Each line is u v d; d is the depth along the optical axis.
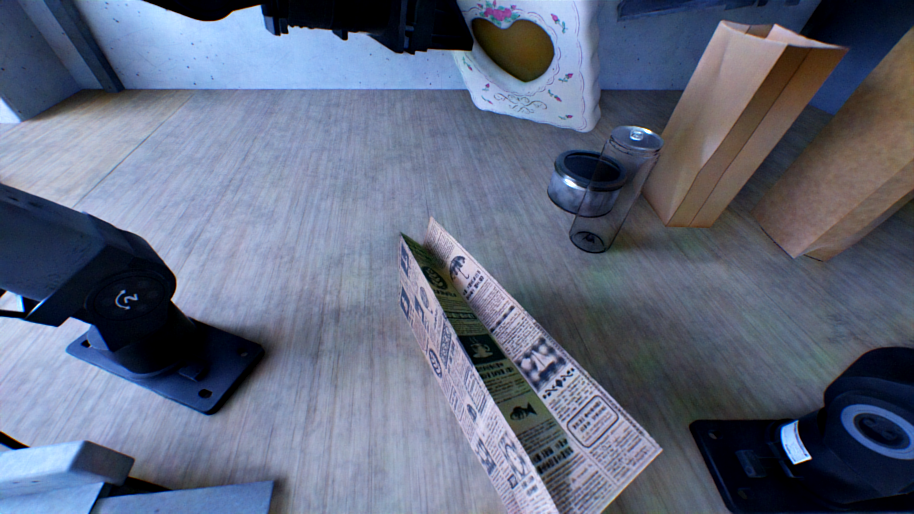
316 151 0.671
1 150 0.609
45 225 0.215
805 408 0.351
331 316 0.398
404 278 0.362
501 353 0.265
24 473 0.214
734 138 0.448
